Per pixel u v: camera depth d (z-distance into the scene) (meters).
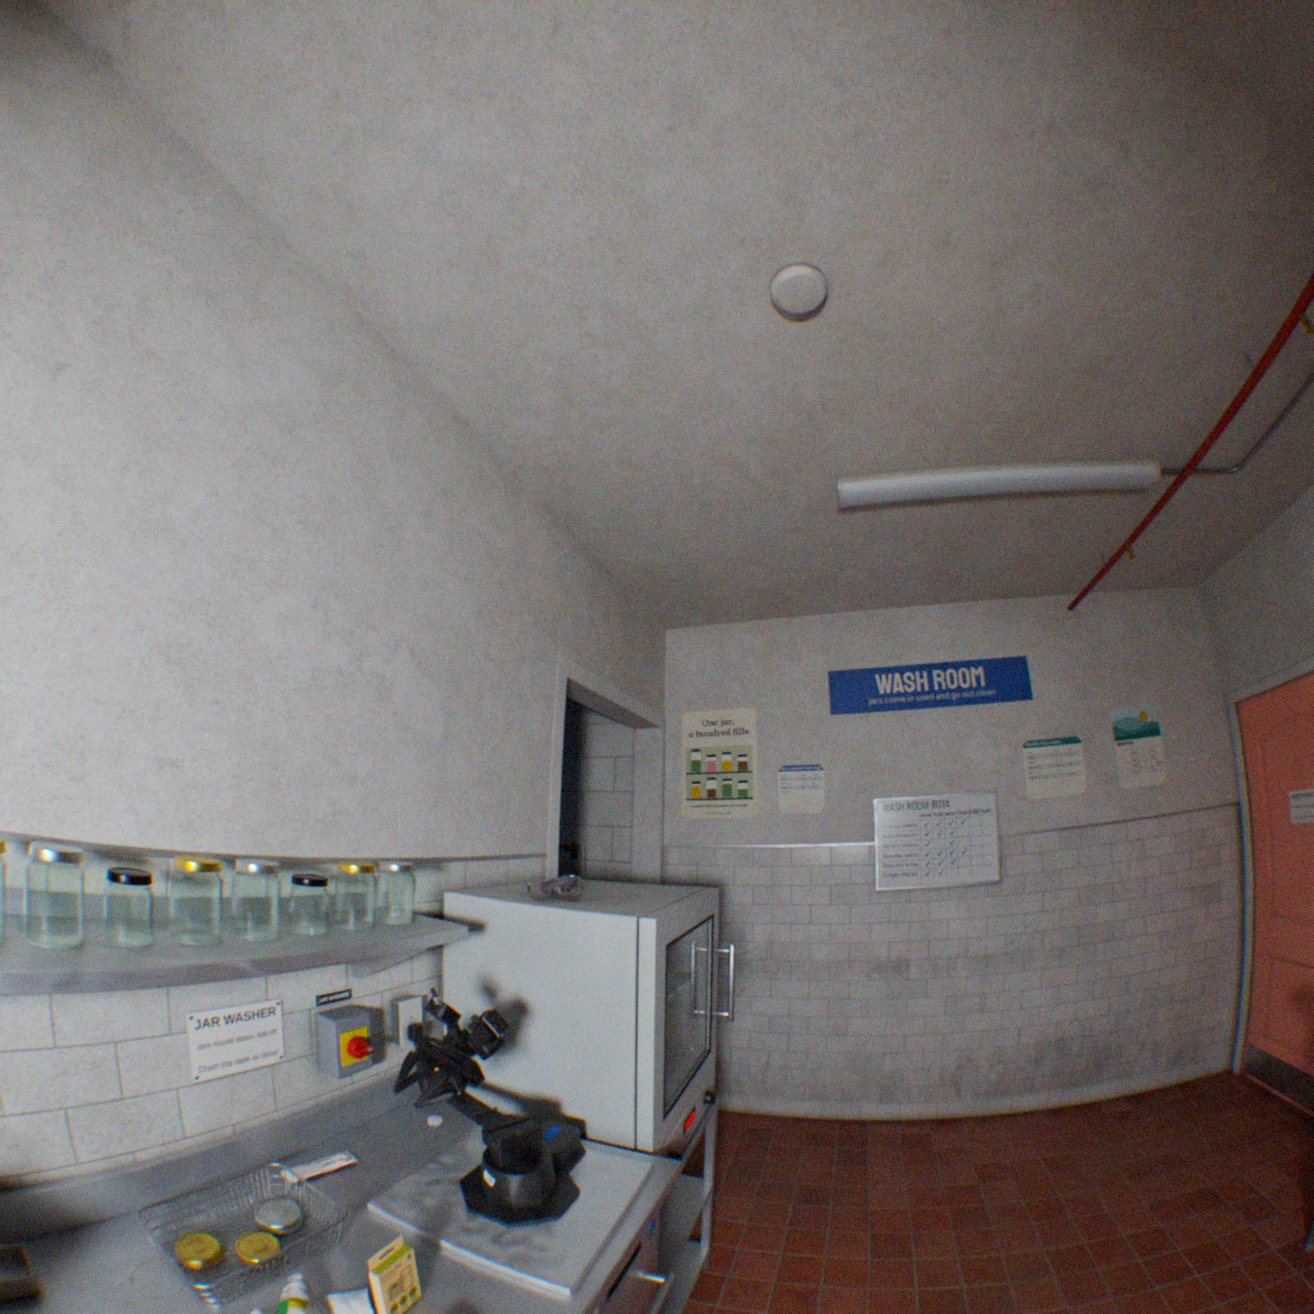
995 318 0.991
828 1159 1.757
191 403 0.649
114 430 0.521
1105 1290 0.602
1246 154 0.358
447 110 0.588
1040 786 2.265
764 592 2.636
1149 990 1.754
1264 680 1.620
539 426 1.491
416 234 0.839
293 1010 0.753
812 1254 1.154
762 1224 1.355
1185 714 2.050
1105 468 1.388
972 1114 1.889
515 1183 0.626
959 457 1.528
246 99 0.447
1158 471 1.316
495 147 0.677
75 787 0.472
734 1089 2.317
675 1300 0.915
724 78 0.563
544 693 1.809
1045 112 0.491
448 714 1.331
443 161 0.688
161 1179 0.380
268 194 0.655
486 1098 1.001
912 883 2.353
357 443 1.047
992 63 0.439
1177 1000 1.670
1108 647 2.297
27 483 0.397
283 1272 0.342
